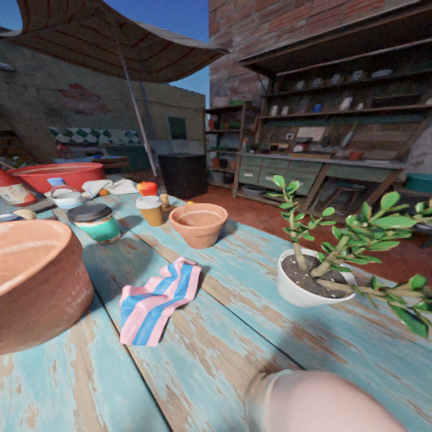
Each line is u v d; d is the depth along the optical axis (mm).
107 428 149
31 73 2593
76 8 1214
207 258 361
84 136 3442
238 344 211
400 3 1091
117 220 534
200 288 289
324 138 1672
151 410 159
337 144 1679
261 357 199
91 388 172
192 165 2065
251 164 1935
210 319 239
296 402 77
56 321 196
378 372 187
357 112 1388
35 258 249
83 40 1601
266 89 1863
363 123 1467
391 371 188
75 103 3120
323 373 87
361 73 1248
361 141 1476
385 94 1337
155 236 439
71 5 1156
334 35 979
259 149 2247
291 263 261
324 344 212
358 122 1461
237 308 256
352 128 1503
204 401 165
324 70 1458
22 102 2663
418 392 173
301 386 82
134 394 168
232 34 1789
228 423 152
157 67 1974
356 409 67
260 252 383
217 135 2578
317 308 258
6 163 1411
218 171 2941
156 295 267
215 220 409
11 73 2464
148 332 218
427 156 1364
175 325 231
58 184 369
